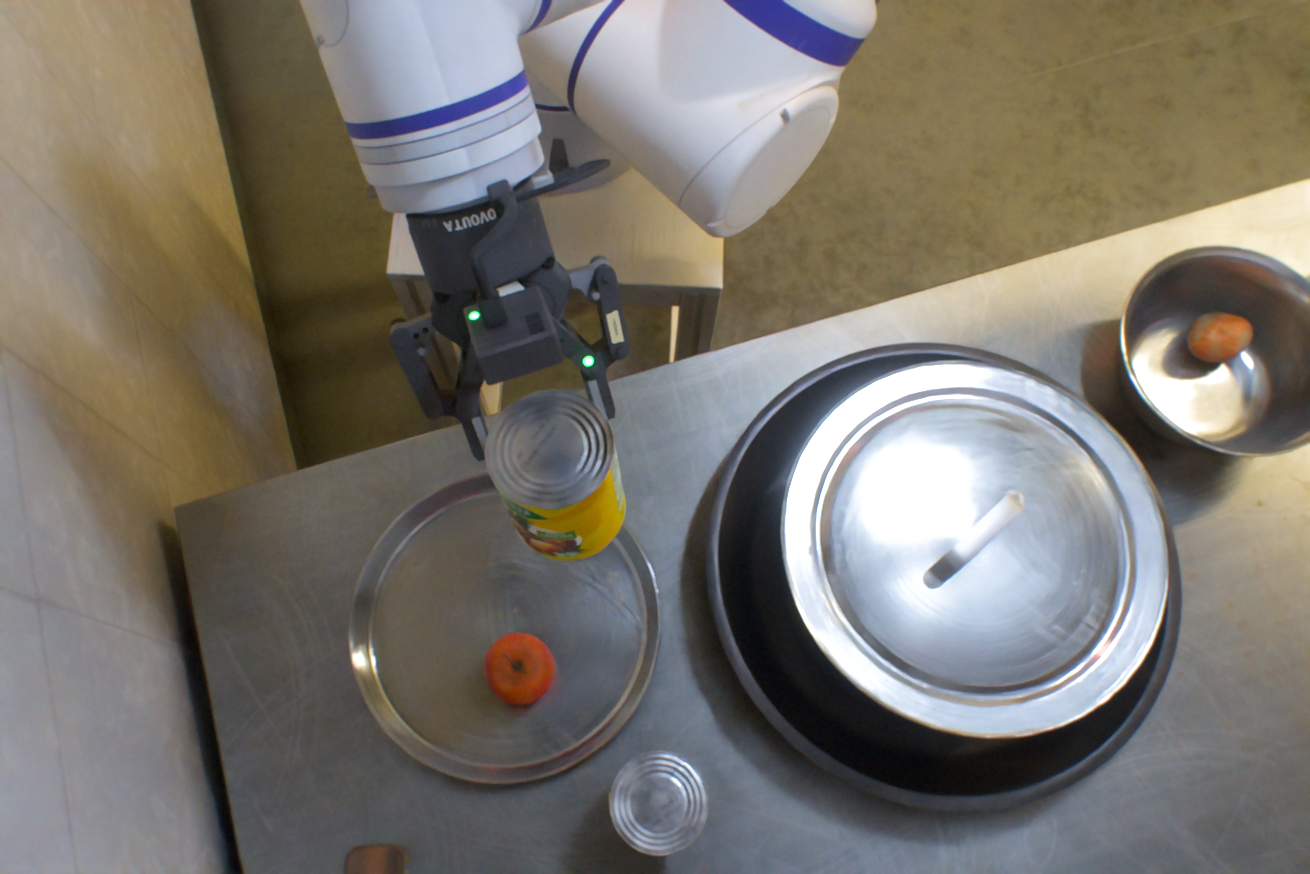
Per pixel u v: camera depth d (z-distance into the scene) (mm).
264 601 999
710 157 871
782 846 936
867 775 896
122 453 998
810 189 2000
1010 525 864
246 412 1508
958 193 1998
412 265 1120
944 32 2108
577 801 947
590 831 939
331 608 997
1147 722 969
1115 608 849
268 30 2102
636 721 968
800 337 1083
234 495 1030
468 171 567
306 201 1987
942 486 874
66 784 722
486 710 969
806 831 940
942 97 2062
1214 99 2063
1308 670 984
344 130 2034
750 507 1012
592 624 993
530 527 669
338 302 1925
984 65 2085
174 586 1030
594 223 1136
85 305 1015
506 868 930
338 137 2029
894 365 1019
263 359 1719
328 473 1037
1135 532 863
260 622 993
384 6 522
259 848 934
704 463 1042
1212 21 2118
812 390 1006
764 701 913
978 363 906
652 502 1030
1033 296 1098
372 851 892
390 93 543
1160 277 1030
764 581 1005
